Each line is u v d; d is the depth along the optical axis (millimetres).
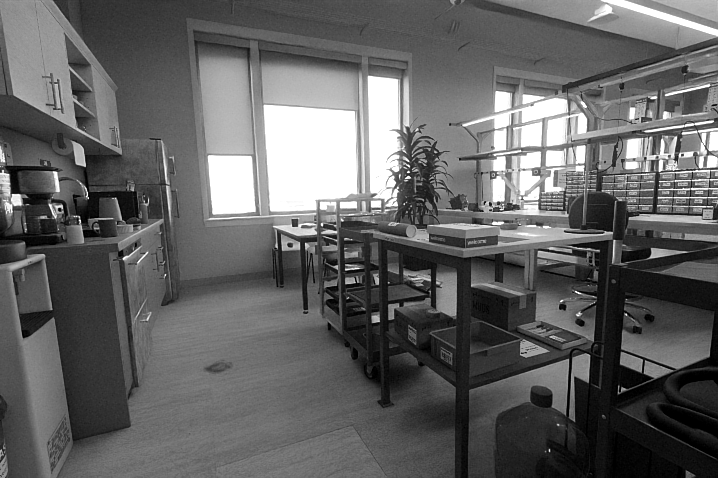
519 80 6187
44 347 1371
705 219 2666
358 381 2068
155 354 2504
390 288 2329
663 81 7838
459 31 5539
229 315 3289
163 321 3177
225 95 4393
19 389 1225
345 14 4776
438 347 1446
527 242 1281
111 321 1629
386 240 1623
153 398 1951
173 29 3997
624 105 7383
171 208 3906
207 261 4419
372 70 5144
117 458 1504
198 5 4070
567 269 4766
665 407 776
